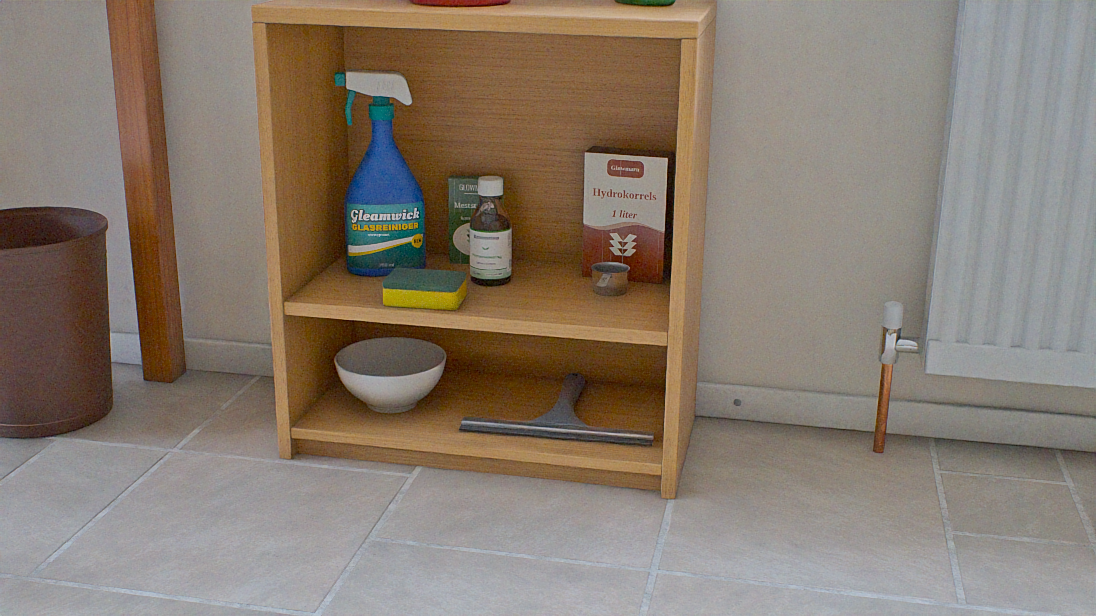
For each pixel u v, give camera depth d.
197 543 1.445
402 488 1.583
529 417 1.682
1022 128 1.502
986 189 1.531
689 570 1.404
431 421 1.665
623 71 1.659
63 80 1.845
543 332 1.527
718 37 1.642
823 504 1.556
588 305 1.585
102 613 1.307
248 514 1.512
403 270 1.606
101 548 1.432
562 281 1.677
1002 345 1.585
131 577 1.374
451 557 1.424
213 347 1.924
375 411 1.693
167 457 1.657
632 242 1.661
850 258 1.700
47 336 1.661
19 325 1.642
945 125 1.576
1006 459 1.685
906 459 1.680
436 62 1.704
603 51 1.655
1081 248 1.529
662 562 1.420
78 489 1.567
